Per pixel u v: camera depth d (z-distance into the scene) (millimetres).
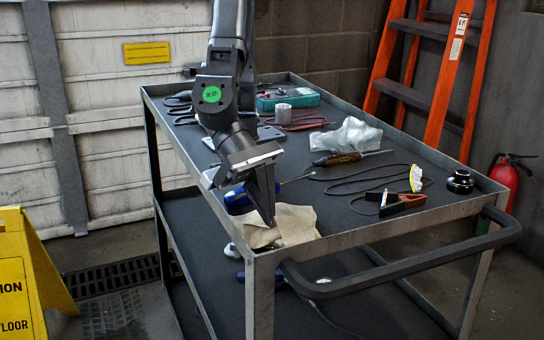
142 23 1960
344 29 2431
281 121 1171
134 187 2261
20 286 1332
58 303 1657
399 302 1119
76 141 2050
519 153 2063
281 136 1079
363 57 2556
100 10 1872
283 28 2282
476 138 2271
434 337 1021
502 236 719
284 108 1155
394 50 2625
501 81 2085
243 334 1018
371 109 2560
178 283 1711
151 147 1453
